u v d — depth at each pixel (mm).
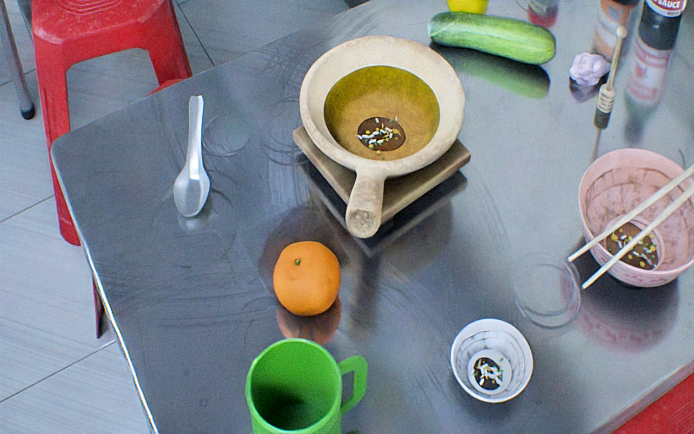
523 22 1129
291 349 811
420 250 986
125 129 1094
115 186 1042
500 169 1052
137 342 922
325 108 1019
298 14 2393
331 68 1039
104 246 993
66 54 1684
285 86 1133
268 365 811
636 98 1120
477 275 967
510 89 1128
